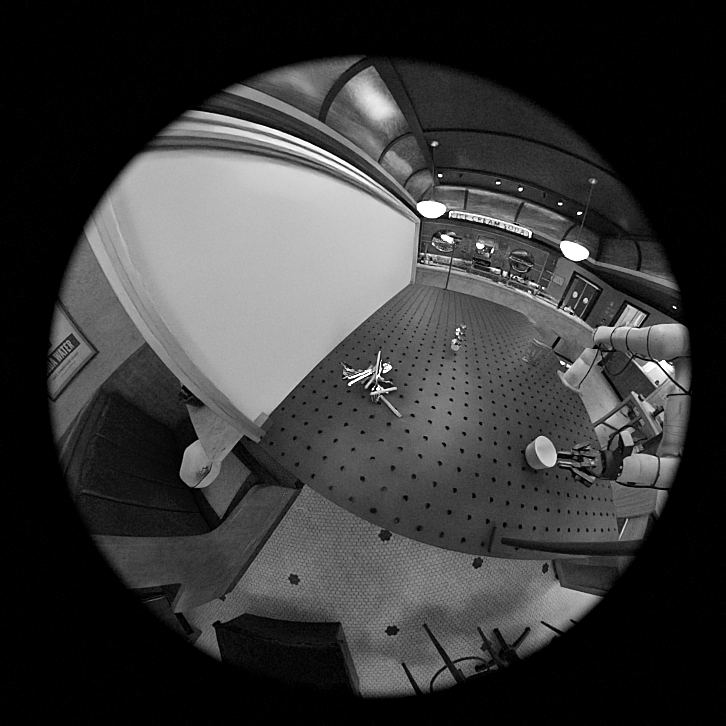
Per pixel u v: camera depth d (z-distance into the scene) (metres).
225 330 0.233
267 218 0.198
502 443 0.321
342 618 0.276
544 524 0.145
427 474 0.297
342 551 0.621
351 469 0.313
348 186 0.312
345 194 0.325
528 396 0.419
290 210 0.228
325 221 0.330
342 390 0.476
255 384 0.342
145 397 0.450
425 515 0.235
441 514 0.232
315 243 0.344
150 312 0.083
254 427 0.326
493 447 0.318
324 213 0.310
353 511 0.249
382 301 0.953
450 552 0.562
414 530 0.216
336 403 0.442
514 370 0.519
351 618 0.280
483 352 0.605
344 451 0.343
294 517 0.757
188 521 0.256
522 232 1.908
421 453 0.333
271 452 0.332
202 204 0.083
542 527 0.142
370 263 0.652
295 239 0.286
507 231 2.150
